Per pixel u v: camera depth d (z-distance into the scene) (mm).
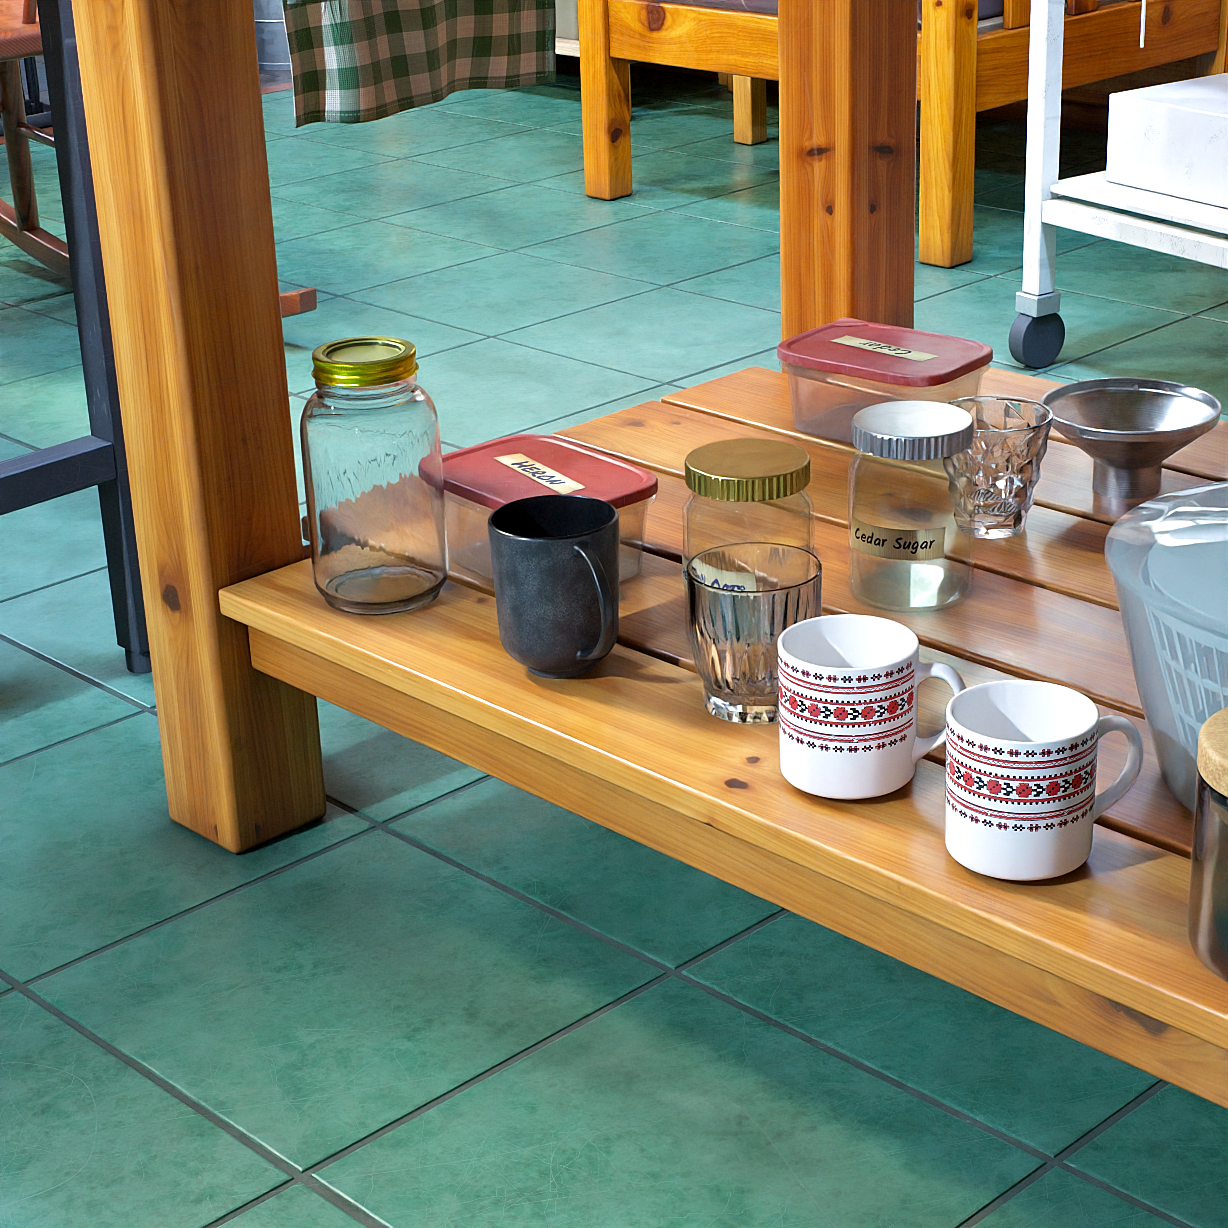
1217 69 3643
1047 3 2679
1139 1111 1450
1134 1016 1224
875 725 1344
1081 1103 1460
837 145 2084
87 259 1966
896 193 2129
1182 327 2987
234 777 1767
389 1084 1506
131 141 1604
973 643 1572
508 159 4054
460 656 1583
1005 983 1284
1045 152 2745
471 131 4284
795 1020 1557
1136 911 1246
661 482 1884
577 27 4412
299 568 1741
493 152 4111
